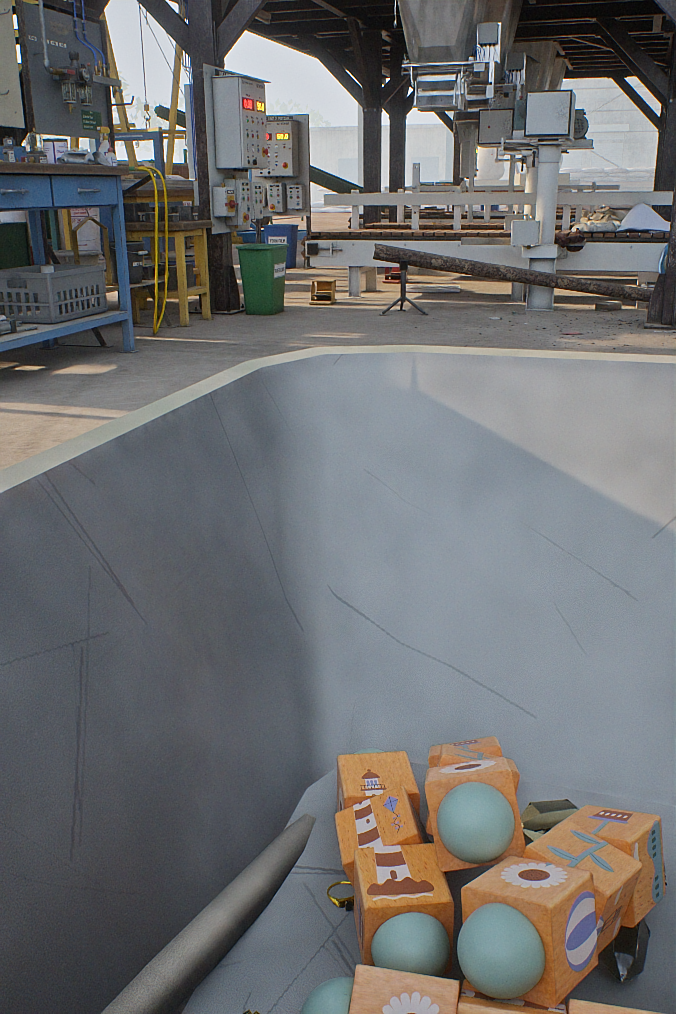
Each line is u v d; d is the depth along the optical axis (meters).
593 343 4.636
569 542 0.728
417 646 0.705
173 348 4.612
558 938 0.400
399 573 0.741
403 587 0.735
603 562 0.713
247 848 0.550
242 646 0.622
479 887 0.420
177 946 0.464
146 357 4.369
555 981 0.395
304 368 0.834
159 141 10.300
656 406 0.782
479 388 0.829
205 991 0.470
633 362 0.811
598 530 0.729
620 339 4.769
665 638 0.670
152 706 0.520
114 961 0.432
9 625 0.448
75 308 4.167
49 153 4.206
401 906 0.452
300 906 0.526
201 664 0.574
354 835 0.514
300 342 4.755
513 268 5.722
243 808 0.560
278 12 8.001
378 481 0.788
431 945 0.440
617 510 0.735
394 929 0.445
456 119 7.521
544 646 0.685
